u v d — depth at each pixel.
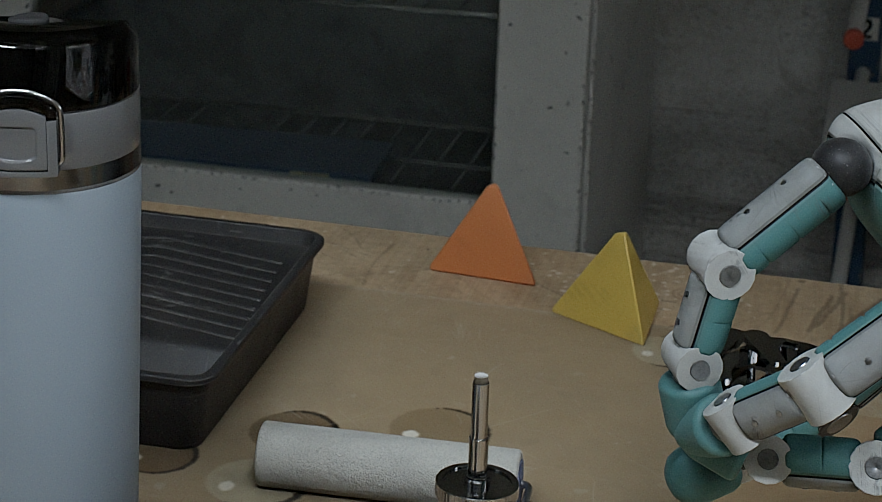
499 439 1.081
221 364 1.063
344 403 1.118
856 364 0.709
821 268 3.066
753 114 3.045
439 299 1.251
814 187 0.736
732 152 3.066
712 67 3.047
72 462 0.830
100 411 0.833
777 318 1.234
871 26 2.922
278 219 1.374
